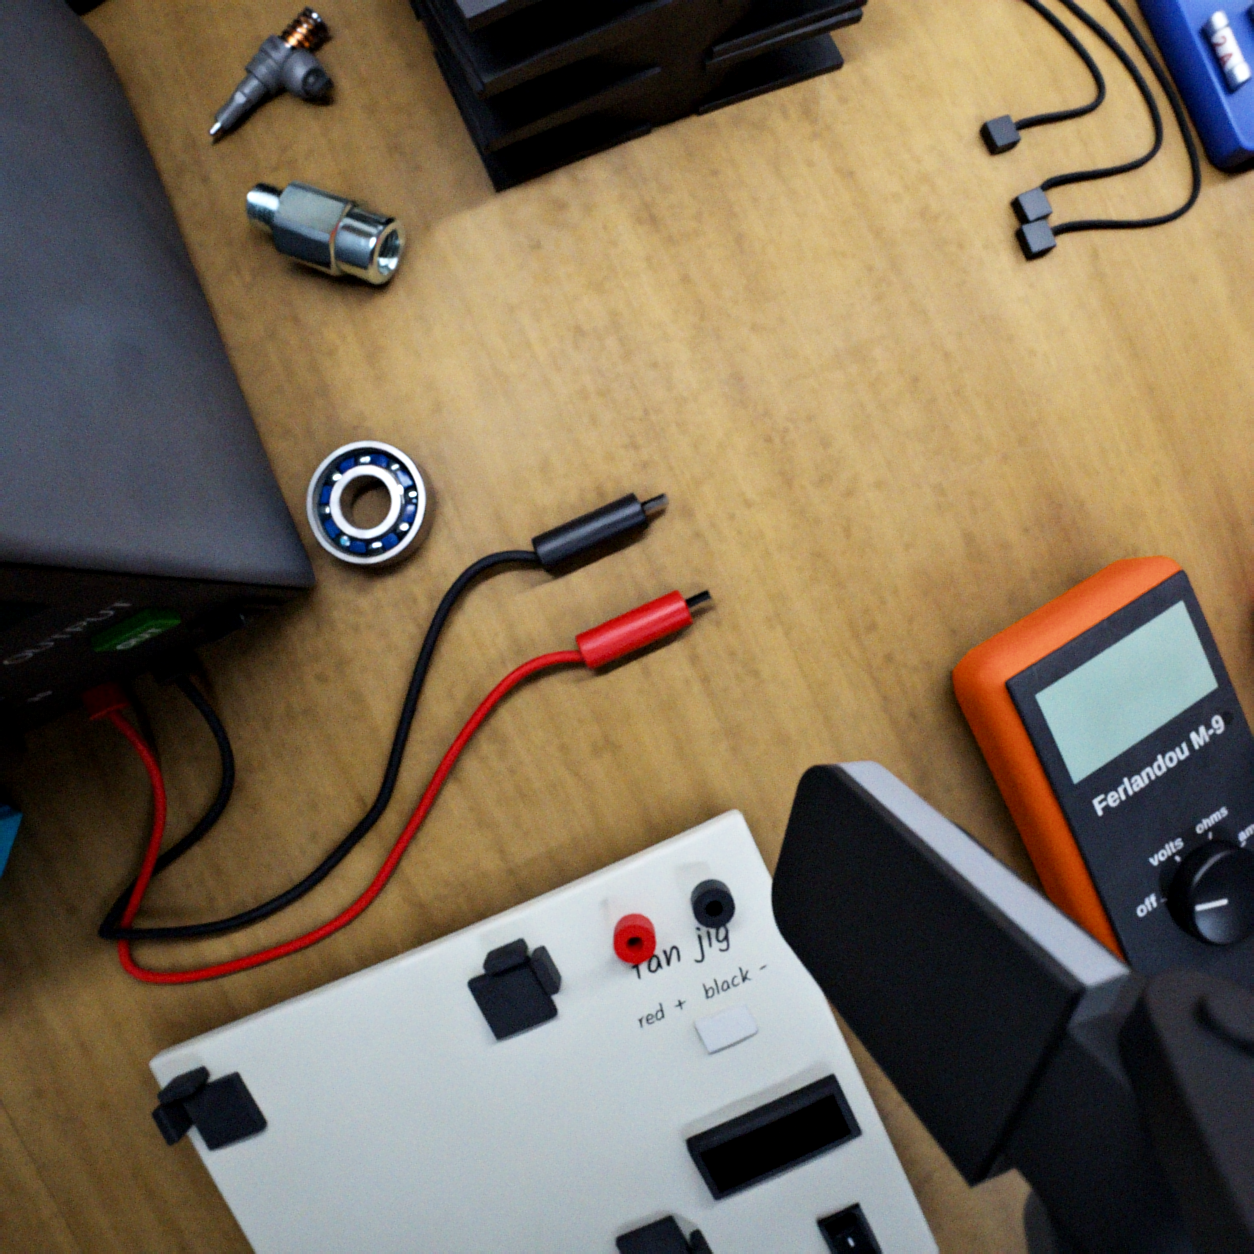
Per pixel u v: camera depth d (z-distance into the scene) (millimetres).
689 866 213
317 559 217
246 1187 207
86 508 115
